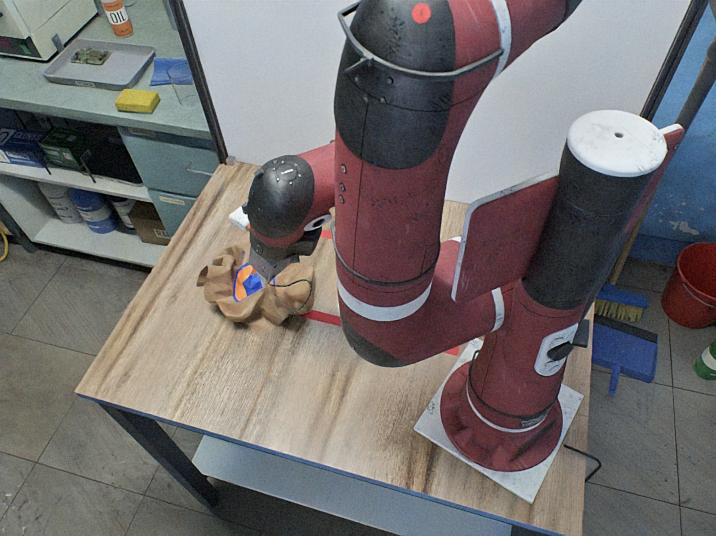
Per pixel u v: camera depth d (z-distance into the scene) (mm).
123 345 1086
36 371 2030
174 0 1052
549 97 1008
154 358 1066
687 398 1877
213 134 1314
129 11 1827
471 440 928
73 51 1677
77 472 1803
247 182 1348
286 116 1228
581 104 1001
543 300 628
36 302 2217
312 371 1037
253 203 735
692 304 1925
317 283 1159
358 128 396
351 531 1667
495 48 361
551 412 890
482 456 912
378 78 360
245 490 1749
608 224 512
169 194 1741
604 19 875
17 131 1975
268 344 1076
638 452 1776
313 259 1197
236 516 1704
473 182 1222
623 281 2173
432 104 360
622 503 1685
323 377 1029
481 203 506
